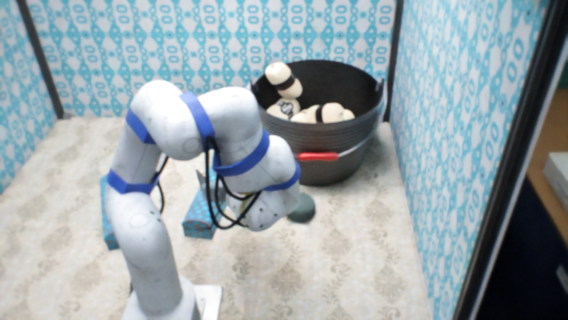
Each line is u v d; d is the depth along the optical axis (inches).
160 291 33.33
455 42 33.30
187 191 50.80
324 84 55.88
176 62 57.24
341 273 42.24
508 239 50.33
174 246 44.80
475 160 29.06
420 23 43.94
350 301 39.97
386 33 54.50
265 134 32.09
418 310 39.26
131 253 30.80
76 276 42.13
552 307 41.57
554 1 18.30
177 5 53.14
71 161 54.93
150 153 33.38
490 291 55.15
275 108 52.57
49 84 58.52
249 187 32.86
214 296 39.90
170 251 32.50
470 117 30.04
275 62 56.94
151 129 29.05
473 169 29.40
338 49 55.78
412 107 46.97
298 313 39.09
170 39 55.53
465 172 30.89
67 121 61.41
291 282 41.51
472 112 29.68
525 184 46.49
